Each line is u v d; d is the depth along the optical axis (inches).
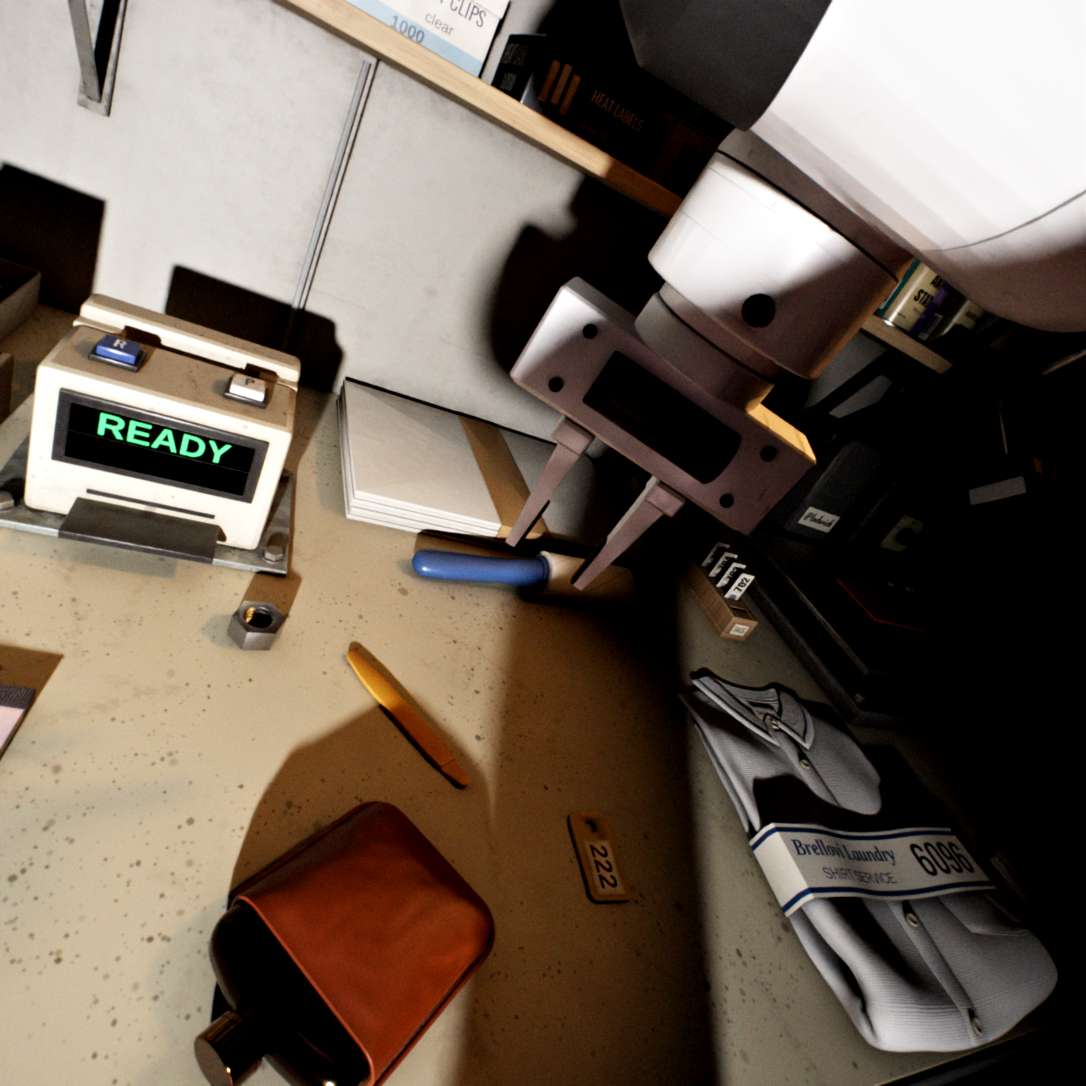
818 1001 15.72
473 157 27.39
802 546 35.79
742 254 8.86
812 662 29.91
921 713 30.02
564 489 31.68
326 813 14.05
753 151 8.68
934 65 4.57
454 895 12.48
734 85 5.25
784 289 8.84
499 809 16.19
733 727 22.93
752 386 10.23
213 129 24.41
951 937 18.51
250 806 13.42
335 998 10.28
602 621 25.66
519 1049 11.95
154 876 11.58
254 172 25.57
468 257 29.73
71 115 23.02
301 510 22.63
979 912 19.55
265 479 18.11
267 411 17.88
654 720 21.98
